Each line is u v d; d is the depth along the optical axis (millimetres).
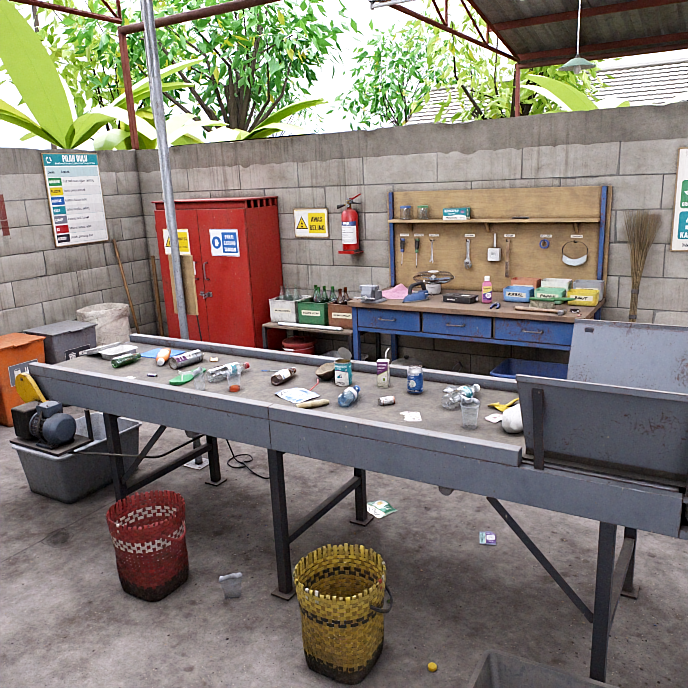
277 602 2657
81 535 3238
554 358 4532
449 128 4517
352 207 5068
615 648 2318
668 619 2453
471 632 2433
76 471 3551
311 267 5407
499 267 4551
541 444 1947
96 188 5775
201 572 2885
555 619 2482
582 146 4107
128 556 2636
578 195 4167
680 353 2339
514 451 2001
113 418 3041
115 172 5953
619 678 2181
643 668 2219
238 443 4293
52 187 5403
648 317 4152
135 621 2578
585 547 2943
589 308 3931
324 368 2970
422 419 2399
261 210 5242
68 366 3334
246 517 3341
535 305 4020
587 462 1972
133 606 2671
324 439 2381
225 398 2603
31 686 2262
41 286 5416
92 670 2325
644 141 3922
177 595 2731
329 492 3568
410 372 2652
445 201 4638
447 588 2697
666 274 4038
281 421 2468
